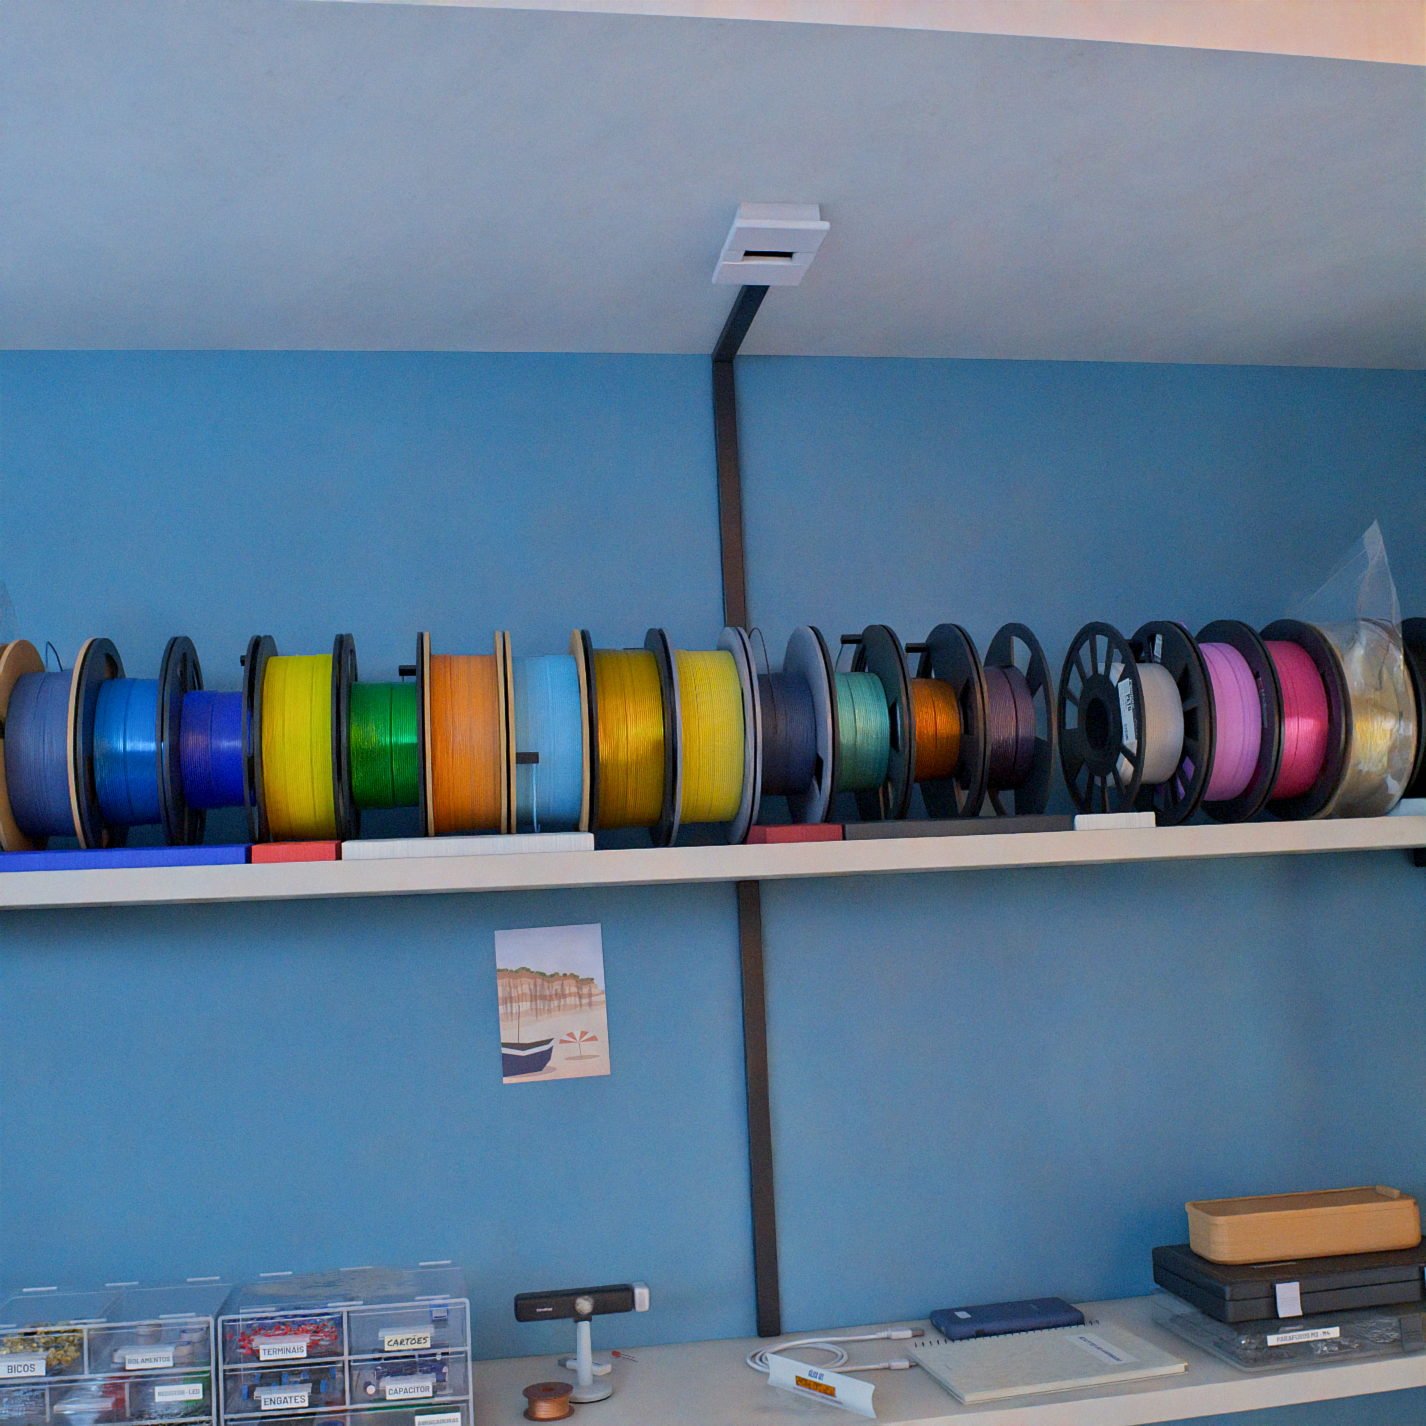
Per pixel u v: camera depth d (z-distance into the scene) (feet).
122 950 4.788
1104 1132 5.231
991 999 5.227
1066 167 4.062
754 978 5.065
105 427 4.991
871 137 3.858
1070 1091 5.230
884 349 5.396
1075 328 5.265
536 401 5.241
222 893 3.952
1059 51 3.481
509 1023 4.949
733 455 5.290
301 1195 4.779
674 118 3.719
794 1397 4.303
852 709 4.514
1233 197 4.277
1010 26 3.408
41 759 4.076
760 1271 4.942
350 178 3.940
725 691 4.403
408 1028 4.901
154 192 3.950
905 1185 5.095
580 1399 4.326
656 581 5.227
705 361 5.360
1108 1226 5.190
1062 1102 5.221
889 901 5.214
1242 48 3.502
